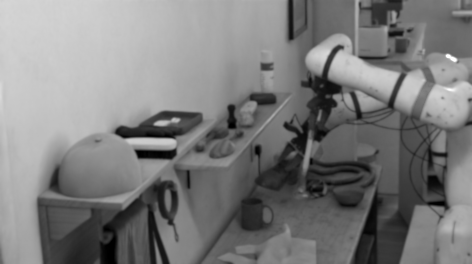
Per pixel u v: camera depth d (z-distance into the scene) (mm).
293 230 3076
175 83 2572
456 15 7128
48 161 1813
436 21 7315
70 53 1892
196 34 2750
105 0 2060
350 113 3123
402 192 5177
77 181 1751
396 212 5276
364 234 3855
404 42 5570
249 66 3427
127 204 1746
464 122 2607
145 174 1888
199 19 2774
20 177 1703
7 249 1642
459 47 7322
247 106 3093
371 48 5404
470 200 2828
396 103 2656
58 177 1860
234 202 3288
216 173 3034
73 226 1769
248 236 3036
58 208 1767
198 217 2849
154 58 2393
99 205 1735
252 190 3559
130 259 1898
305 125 3280
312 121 2978
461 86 2710
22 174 1710
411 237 3230
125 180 1771
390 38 6156
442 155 3372
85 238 1963
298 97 4441
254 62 3504
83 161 1763
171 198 2429
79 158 1771
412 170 4883
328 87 2891
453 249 2689
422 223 3362
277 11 3879
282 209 3285
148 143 1989
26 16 1701
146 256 1990
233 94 3211
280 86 4006
